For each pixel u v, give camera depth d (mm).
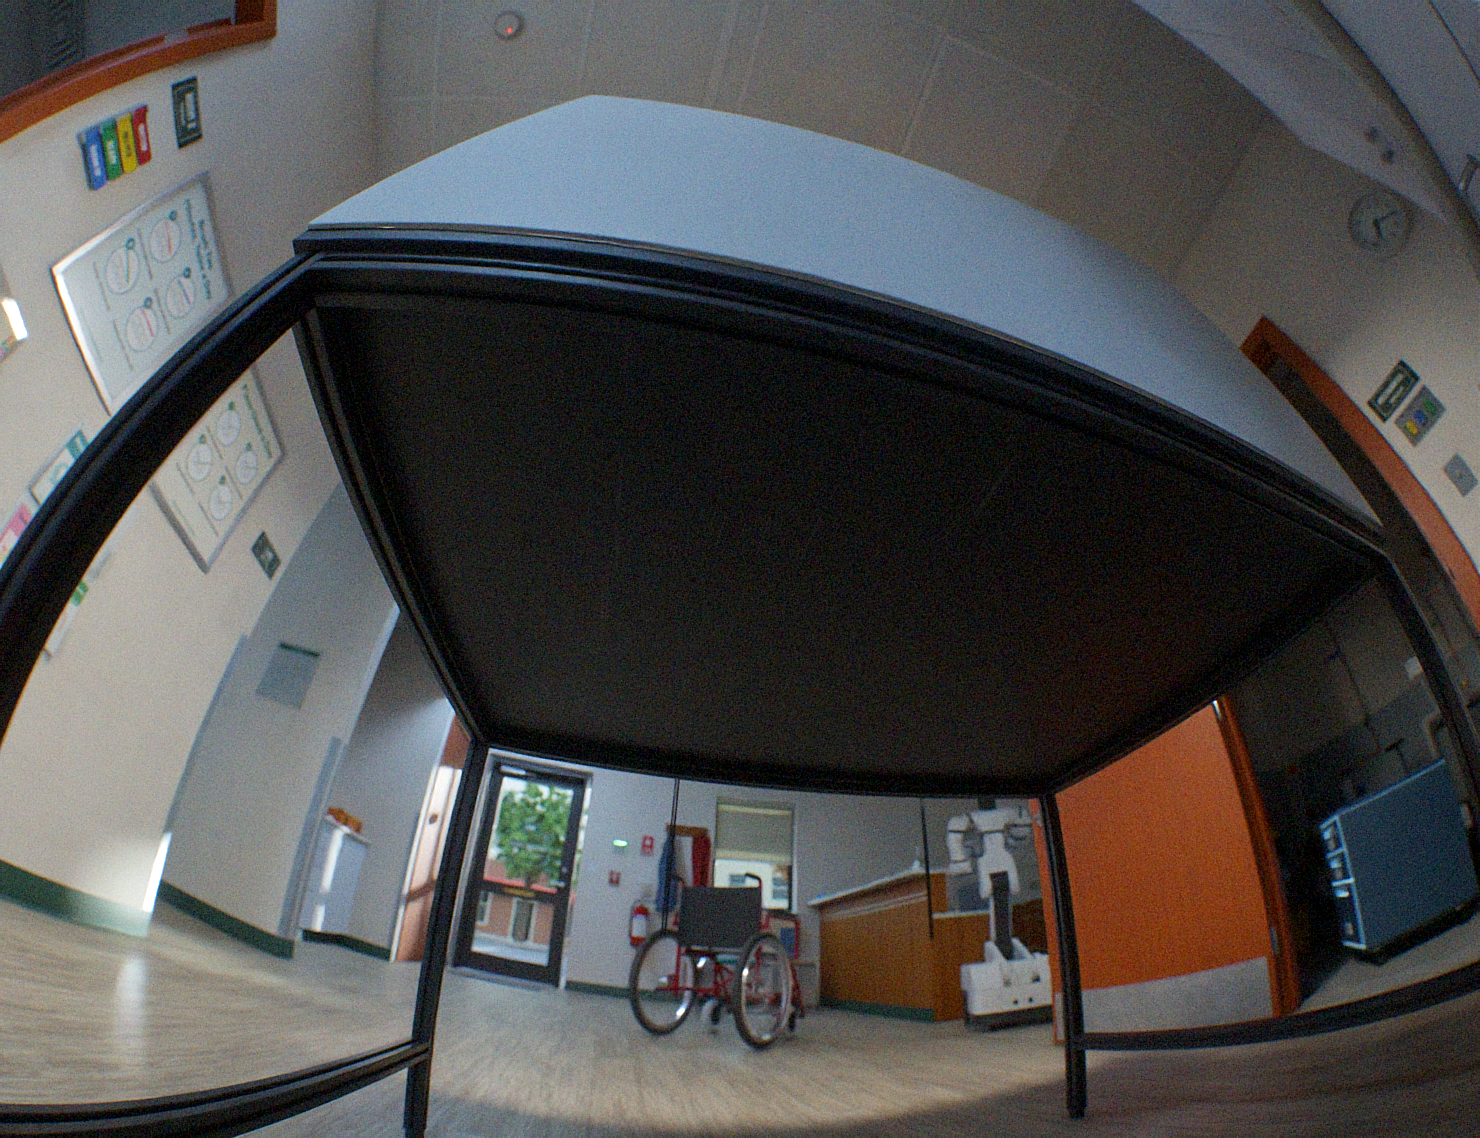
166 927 1118
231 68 727
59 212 431
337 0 939
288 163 1186
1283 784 2678
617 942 4378
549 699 960
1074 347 463
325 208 1491
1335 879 1208
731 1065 1699
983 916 3213
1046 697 905
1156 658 803
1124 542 588
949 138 1678
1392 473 973
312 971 1669
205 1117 155
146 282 811
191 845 1767
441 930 822
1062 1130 702
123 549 954
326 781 2281
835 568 644
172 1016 521
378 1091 707
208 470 1292
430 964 780
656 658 821
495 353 432
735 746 1089
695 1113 1054
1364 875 1008
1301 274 1272
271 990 1104
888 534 596
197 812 1880
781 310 391
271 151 1080
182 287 956
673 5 1332
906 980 3169
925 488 542
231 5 876
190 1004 637
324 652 2674
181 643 1245
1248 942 1092
